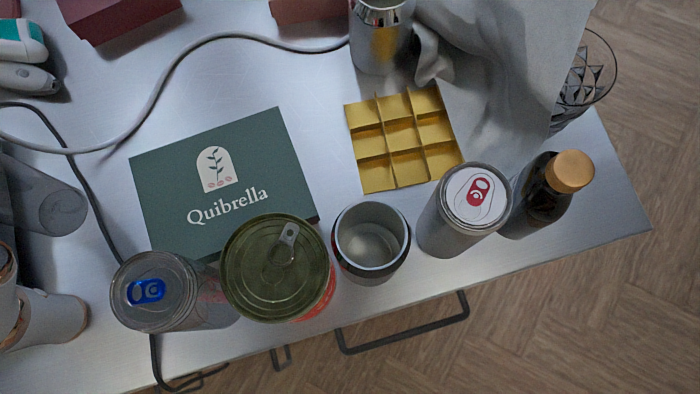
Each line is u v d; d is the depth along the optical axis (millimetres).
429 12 468
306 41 537
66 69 535
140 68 533
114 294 313
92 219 488
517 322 1314
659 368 1274
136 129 513
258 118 461
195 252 428
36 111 516
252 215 435
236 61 533
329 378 1286
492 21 421
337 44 529
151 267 317
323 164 498
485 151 479
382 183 488
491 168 341
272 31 542
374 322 1322
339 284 464
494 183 338
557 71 398
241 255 362
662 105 1475
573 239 471
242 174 446
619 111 1473
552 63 399
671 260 1349
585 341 1296
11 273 333
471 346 1300
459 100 486
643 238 1367
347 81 523
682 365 1275
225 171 447
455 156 494
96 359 451
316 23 543
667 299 1321
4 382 447
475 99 491
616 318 1310
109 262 475
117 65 535
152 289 312
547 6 401
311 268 358
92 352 453
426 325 560
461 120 484
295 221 368
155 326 308
